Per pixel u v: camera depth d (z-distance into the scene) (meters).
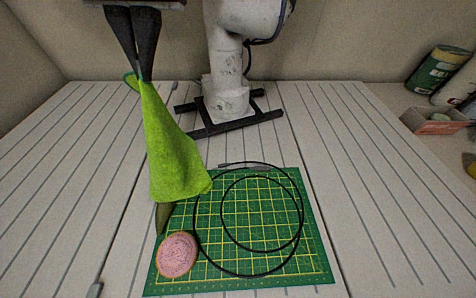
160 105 0.260
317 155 0.433
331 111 0.555
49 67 0.581
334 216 0.334
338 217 0.333
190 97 0.584
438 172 0.410
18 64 0.496
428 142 0.494
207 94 0.437
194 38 0.562
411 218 0.336
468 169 0.424
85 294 0.250
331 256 0.290
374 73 0.694
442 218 0.338
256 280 0.264
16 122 0.489
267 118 0.510
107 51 0.578
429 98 0.648
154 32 0.194
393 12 0.536
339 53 0.625
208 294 0.254
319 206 0.350
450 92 0.570
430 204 0.356
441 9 0.537
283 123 0.510
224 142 0.453
